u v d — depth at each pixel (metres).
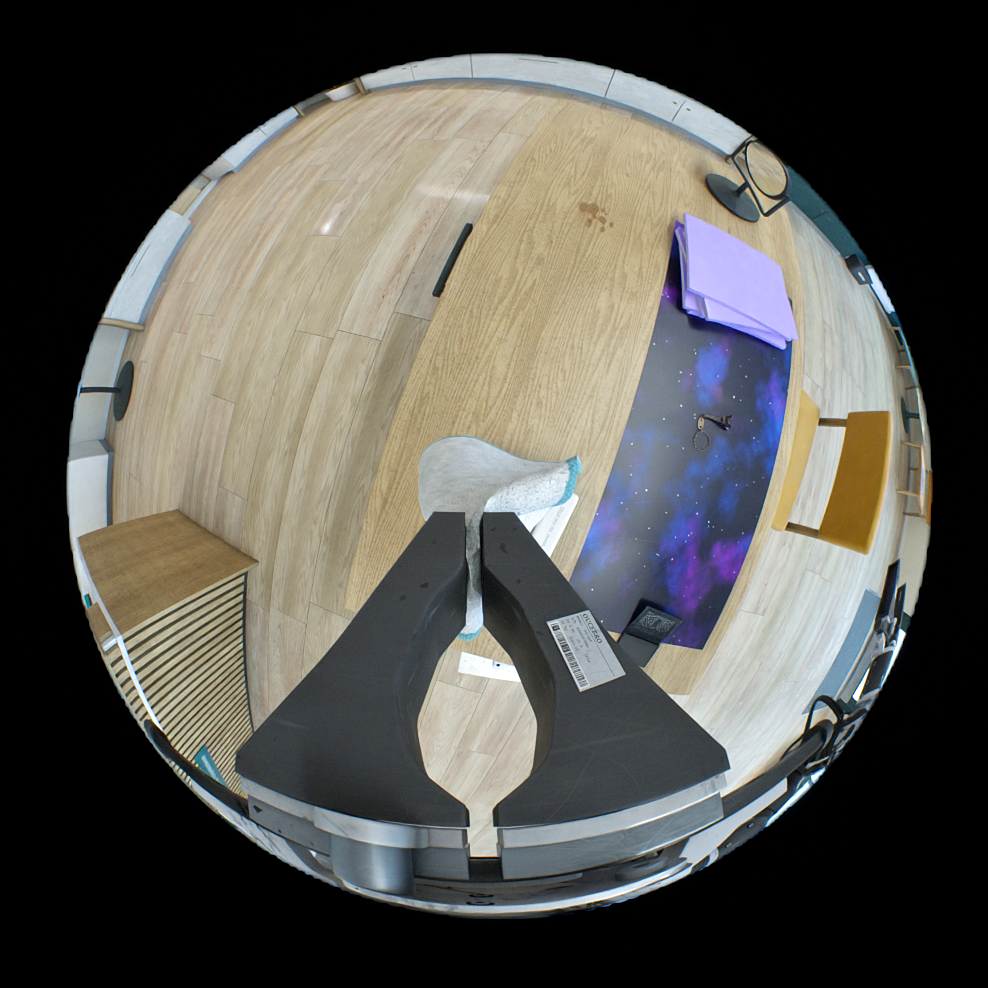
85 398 0.701
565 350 0.467
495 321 0.462
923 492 0.797
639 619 0.493
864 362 1.173
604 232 0.447
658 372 0.469
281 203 1.094
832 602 1.315
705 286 0.410
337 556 1.260
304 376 1.194
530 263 0.453
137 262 0.565
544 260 0.453
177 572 0.853
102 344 0.733
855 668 1.408
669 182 0.430
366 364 1.193
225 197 1.046
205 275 1.121
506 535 0.090
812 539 1.272
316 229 1.125
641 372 0.470
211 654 0.931
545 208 0.442
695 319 0.460
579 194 0.439
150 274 0.877
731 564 0.498
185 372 1.175
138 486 1.226
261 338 1.173
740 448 0.480
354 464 1.227
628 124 0.408
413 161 1.092
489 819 1.427
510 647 0.084
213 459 1.219
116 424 1.183
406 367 1.196
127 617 0.469
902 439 1.218
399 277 1.160
